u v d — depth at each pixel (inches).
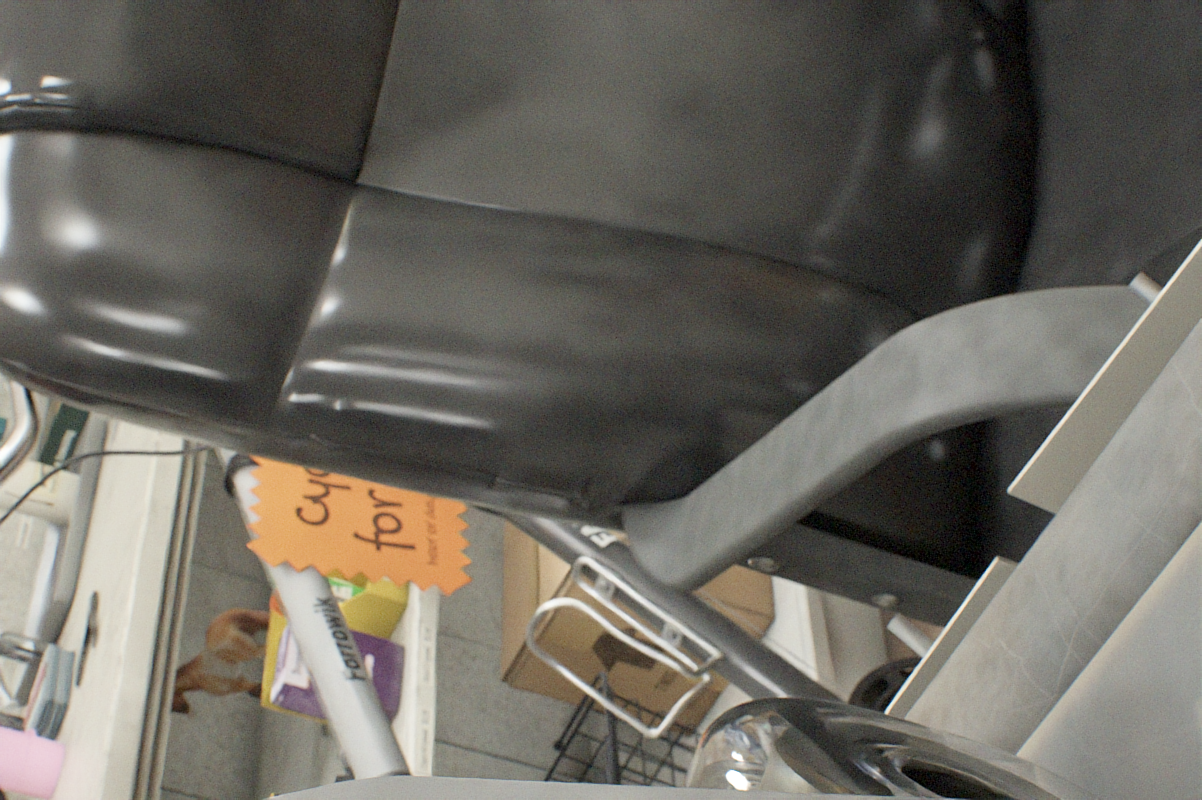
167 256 47.60
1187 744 14.42
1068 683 16.25
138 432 96.70
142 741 80.66
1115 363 17.43
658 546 48.55
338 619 66.88
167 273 47.49
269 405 47.95
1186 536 15.38
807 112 52.53
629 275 49.03
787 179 51.67
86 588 98.05
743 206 51.05
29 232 47.70
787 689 69.93
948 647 18.80
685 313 48.60
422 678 89.35
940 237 52.70
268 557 67.79
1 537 116.42
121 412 48.59
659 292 48.84
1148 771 14.74
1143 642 15.24
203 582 119.95
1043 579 16.70
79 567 102.34
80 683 89.94
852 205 51.84
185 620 117.56
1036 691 16.46
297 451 49.03
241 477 70.73
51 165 48.30
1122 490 16.02
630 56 52.68
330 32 51.26
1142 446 15.94
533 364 47.69
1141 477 15.84
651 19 53.05
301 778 102.60
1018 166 55.13
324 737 100.72
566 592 103.30
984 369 38.96
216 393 47.77
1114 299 38.42
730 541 45.50
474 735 120.07
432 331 47.84
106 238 47.62
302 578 67.75
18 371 48.26
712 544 46.33
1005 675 16.81
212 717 113.80
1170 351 17.33
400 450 48.39
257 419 48.14
